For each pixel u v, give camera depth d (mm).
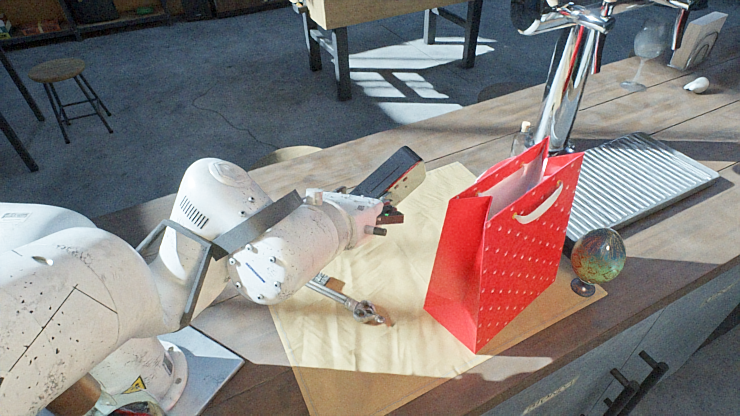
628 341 888
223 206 380
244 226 373
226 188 388
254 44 4152
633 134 989
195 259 401
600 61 702
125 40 4305
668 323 965
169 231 405
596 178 907
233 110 3200
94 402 338
